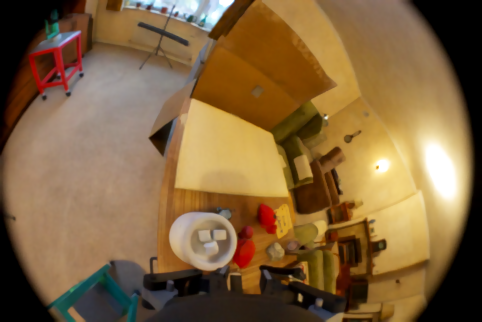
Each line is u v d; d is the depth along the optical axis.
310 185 1.733
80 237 0.346
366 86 1.639
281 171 0.605
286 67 0.412
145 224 0.716
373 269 1.076
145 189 0.826
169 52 1.551
